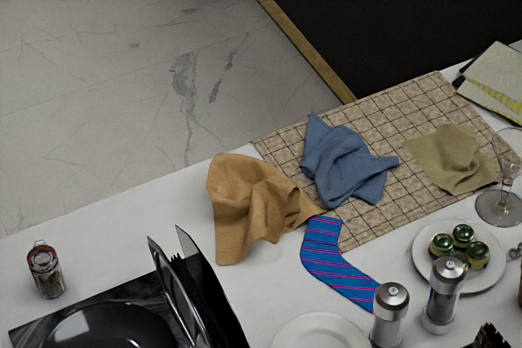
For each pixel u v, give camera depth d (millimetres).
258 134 3094
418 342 1525
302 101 3196
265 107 3179
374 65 2852
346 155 1783
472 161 1751
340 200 1707
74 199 2917
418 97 1905
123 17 3516
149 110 3178
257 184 1661
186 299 1393
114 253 1656
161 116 3158
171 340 1488
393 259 1638
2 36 3453
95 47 3403
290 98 3207
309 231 1670
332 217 1689
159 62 3342
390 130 1844
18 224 2853
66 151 3055
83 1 3585
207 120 3142
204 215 1711
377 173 1756
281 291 1596
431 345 1521
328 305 1576
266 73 3294
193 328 1445
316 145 1798
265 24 3476
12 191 2943
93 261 1645
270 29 3456
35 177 2981
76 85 3268
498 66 1927
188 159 3023
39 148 3066
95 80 3284
